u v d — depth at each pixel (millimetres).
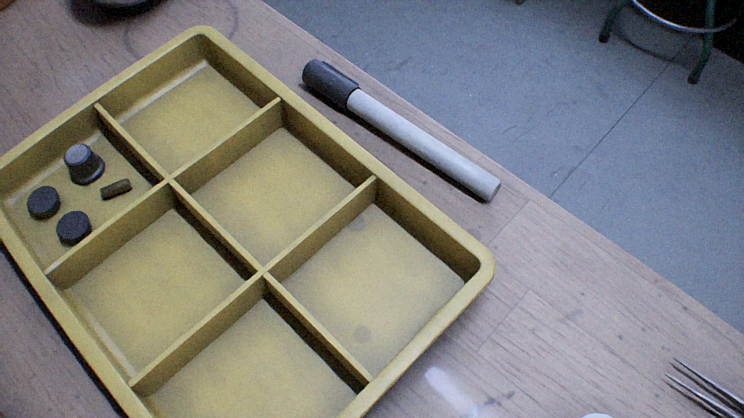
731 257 1292
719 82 1546
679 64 1577
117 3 367
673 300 284
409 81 1554
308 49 368
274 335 273
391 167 324
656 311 281
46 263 291
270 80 323
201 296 283
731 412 249
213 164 310
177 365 261
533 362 270
